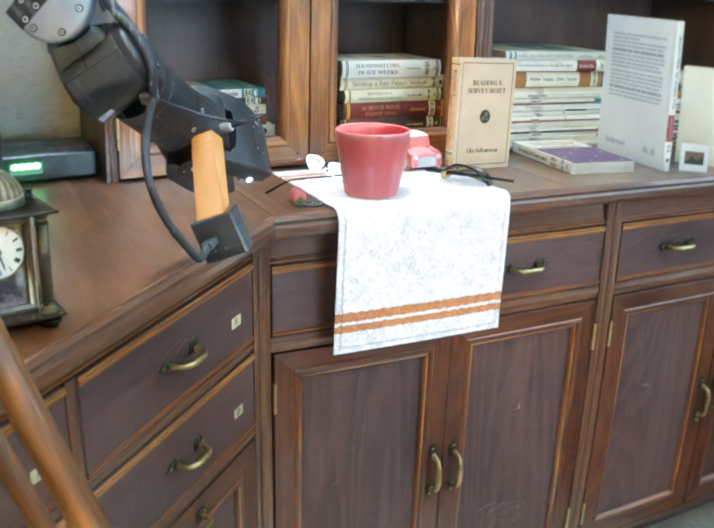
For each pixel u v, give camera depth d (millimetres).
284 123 1401
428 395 1384
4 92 1439
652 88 1505
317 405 1309
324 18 1377
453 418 1425
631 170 1487
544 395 1514
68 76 696
